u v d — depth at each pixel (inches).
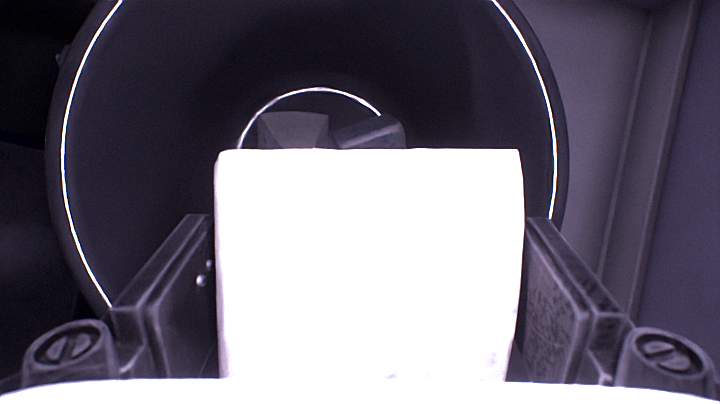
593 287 3.34
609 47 22.05
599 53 22.02
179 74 14.35
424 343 4.09
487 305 4.14
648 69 21.73
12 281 25.56
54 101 10.66
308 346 3.83
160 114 14.40
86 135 11.29
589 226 22.38
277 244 3.64
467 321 4.13
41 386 2.62
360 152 3.85
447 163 4.01
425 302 3.99
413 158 3.94
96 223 11.51
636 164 21.35
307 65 19.44
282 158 3.69
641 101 21.79
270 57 17.73
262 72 18.62
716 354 16.44
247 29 15.11
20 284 25.61
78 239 10.91
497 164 4.11
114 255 11.80
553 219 12.05
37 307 25.76
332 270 3.76
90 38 10.67
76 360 2.80
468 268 4.04
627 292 20.49
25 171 25.36
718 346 16.41
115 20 10.83
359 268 3.82
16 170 25.31
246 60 16.97
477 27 12.61
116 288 11.31
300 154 3.73
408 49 15.93
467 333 4.16
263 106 20.27
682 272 18.42
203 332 4.15
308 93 20.49
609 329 3.11
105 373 2.71
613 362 3.08
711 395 2.58
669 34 20.79
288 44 17.20
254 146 20.35
